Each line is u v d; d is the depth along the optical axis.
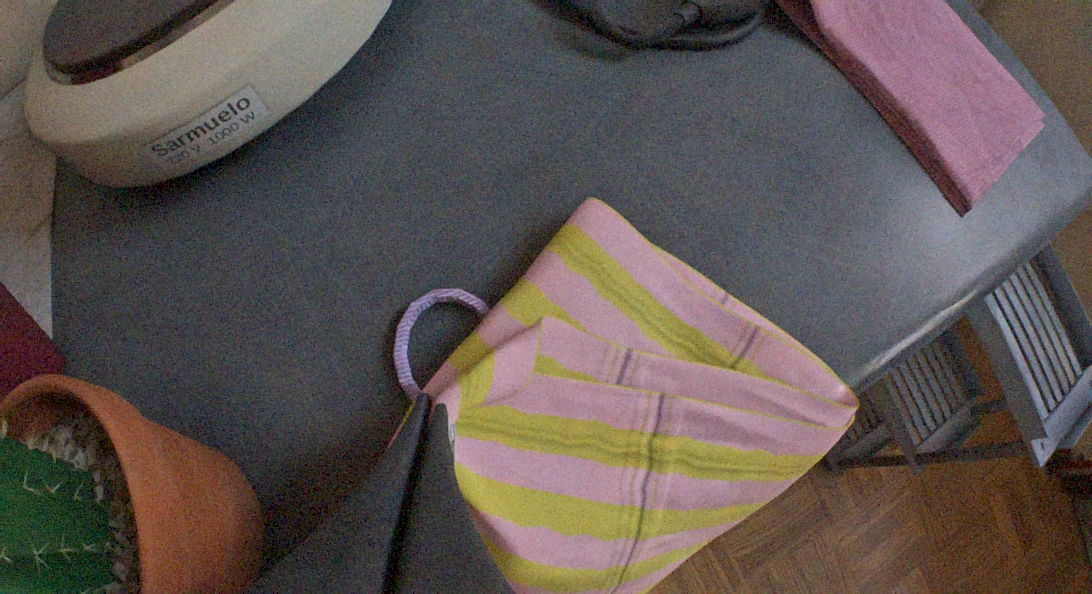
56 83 0.133
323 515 0.155
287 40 0.153
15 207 0.185
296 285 0.179
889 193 0.201
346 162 0.195
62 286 0.175
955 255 0.193
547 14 0.224
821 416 0.165
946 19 0.230
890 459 0.781
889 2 0.226
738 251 0.188
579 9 0.217
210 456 0.137
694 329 0.176
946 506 1.006
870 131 0.211
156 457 0.096
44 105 0.131
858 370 0.177
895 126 0.212
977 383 0.727
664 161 0.199
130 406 0.102
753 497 0.174
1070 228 0.829
